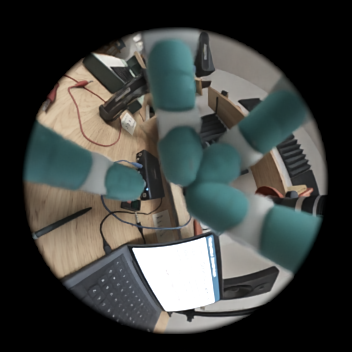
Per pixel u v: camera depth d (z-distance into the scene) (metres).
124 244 0.122
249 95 0.393
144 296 0.072
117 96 0.104
